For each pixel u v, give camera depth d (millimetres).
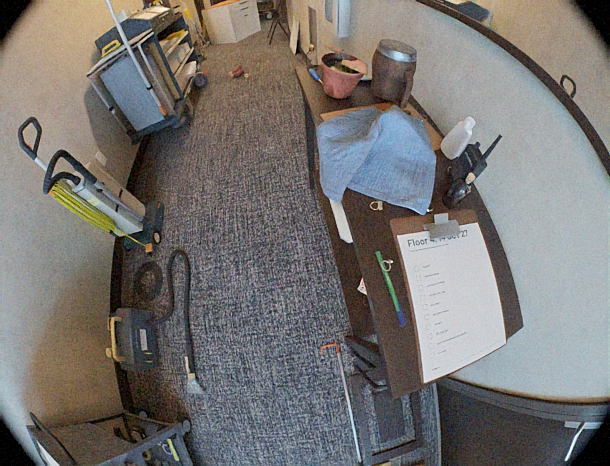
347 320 1047
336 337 1015
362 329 863
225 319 1073
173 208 1375
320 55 1516
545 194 238
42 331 414
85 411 436
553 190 215
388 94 535
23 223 418
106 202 830
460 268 355
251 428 818
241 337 1033
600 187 97
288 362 974
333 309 1074
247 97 1848
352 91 550
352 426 795
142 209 1163
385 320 334
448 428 641
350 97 572
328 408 861
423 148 456
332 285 1124
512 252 353
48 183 400
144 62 957
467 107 393
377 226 403
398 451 684
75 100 709
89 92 827
